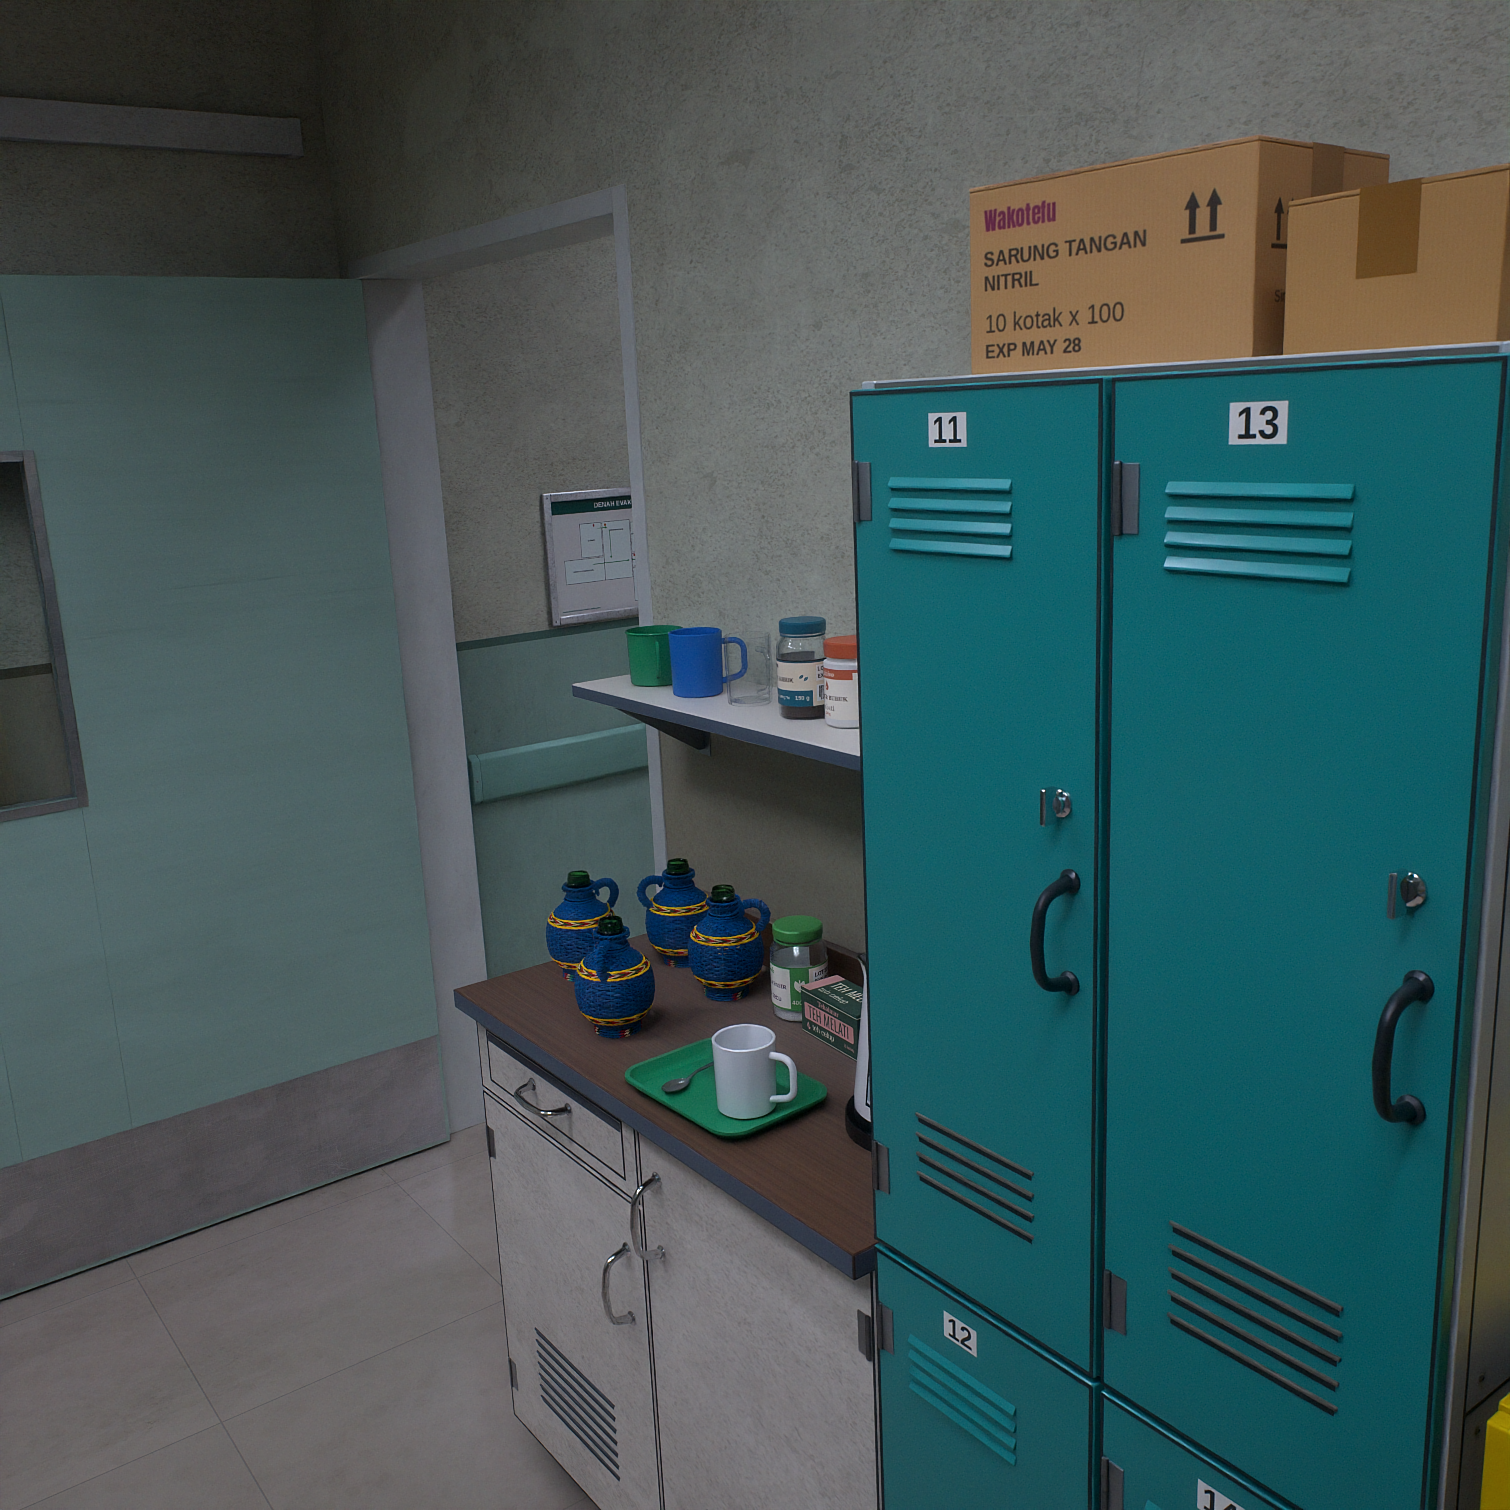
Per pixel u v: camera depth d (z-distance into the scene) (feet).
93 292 9.447
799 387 6.774
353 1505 8.066
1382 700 3.100
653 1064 6.492
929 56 5.770
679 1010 7.184
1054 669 3.836
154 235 10.044
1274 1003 3.458
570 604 12.444
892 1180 4.804
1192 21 4.813
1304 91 4.543
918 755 4.331
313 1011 11.151
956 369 5.948
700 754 8.004
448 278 11.353
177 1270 10.411
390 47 9.535
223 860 10.549
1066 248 3.963
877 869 4.582
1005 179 5.568
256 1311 9.883
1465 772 2.980
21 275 9.186
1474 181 3.060
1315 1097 3.411
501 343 11.704
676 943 7.613
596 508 12.446
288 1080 11.114
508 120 8.482
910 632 4.265
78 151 9.684
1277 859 3.381
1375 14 4.324
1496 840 3.023
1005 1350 4.487
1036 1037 4.134
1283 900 3.388
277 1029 11.000
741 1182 5.577
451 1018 12.042
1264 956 3.458
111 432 9.645
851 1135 5.835
